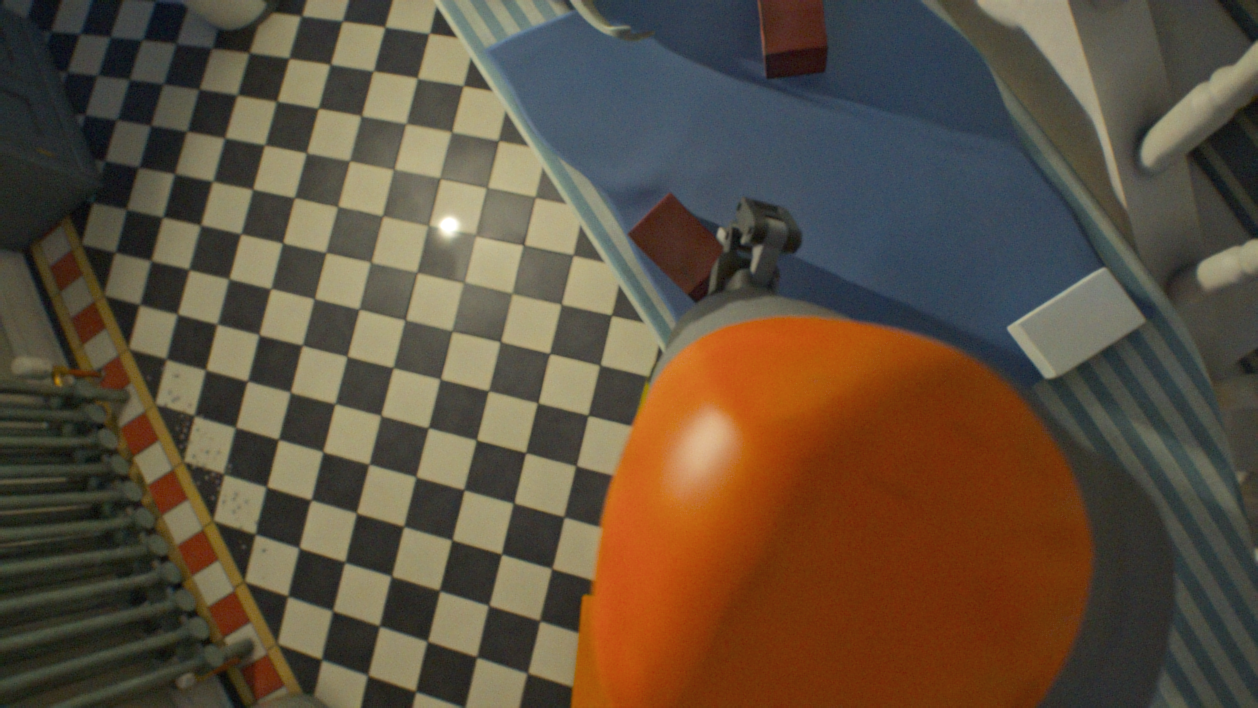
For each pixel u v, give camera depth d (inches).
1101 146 27.16
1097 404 26.55
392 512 67.04
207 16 71.31
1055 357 25.68
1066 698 8.51
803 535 6.74
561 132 30.71
